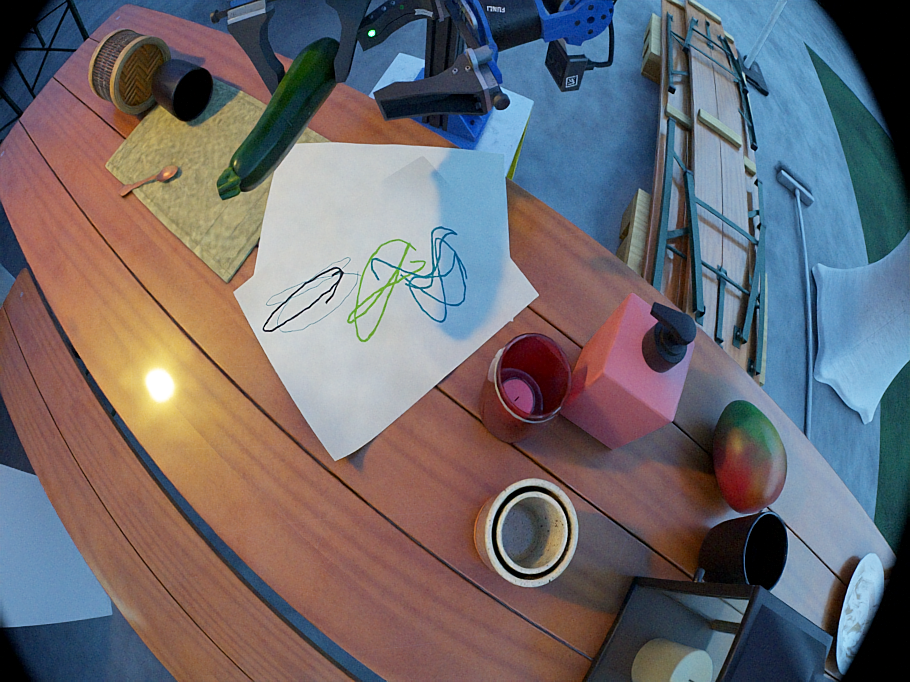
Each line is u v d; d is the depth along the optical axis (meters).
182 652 0.608
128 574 0.637
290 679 0.618
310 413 0.443
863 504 1.209
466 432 0.457
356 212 0.521
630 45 1.826
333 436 0.437
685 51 1.482
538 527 0.413
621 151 1.578
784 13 2.553
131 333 0.463
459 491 0.440
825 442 1.284
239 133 0.550
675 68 1.560
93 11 1.896
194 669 0.601
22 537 0.661
